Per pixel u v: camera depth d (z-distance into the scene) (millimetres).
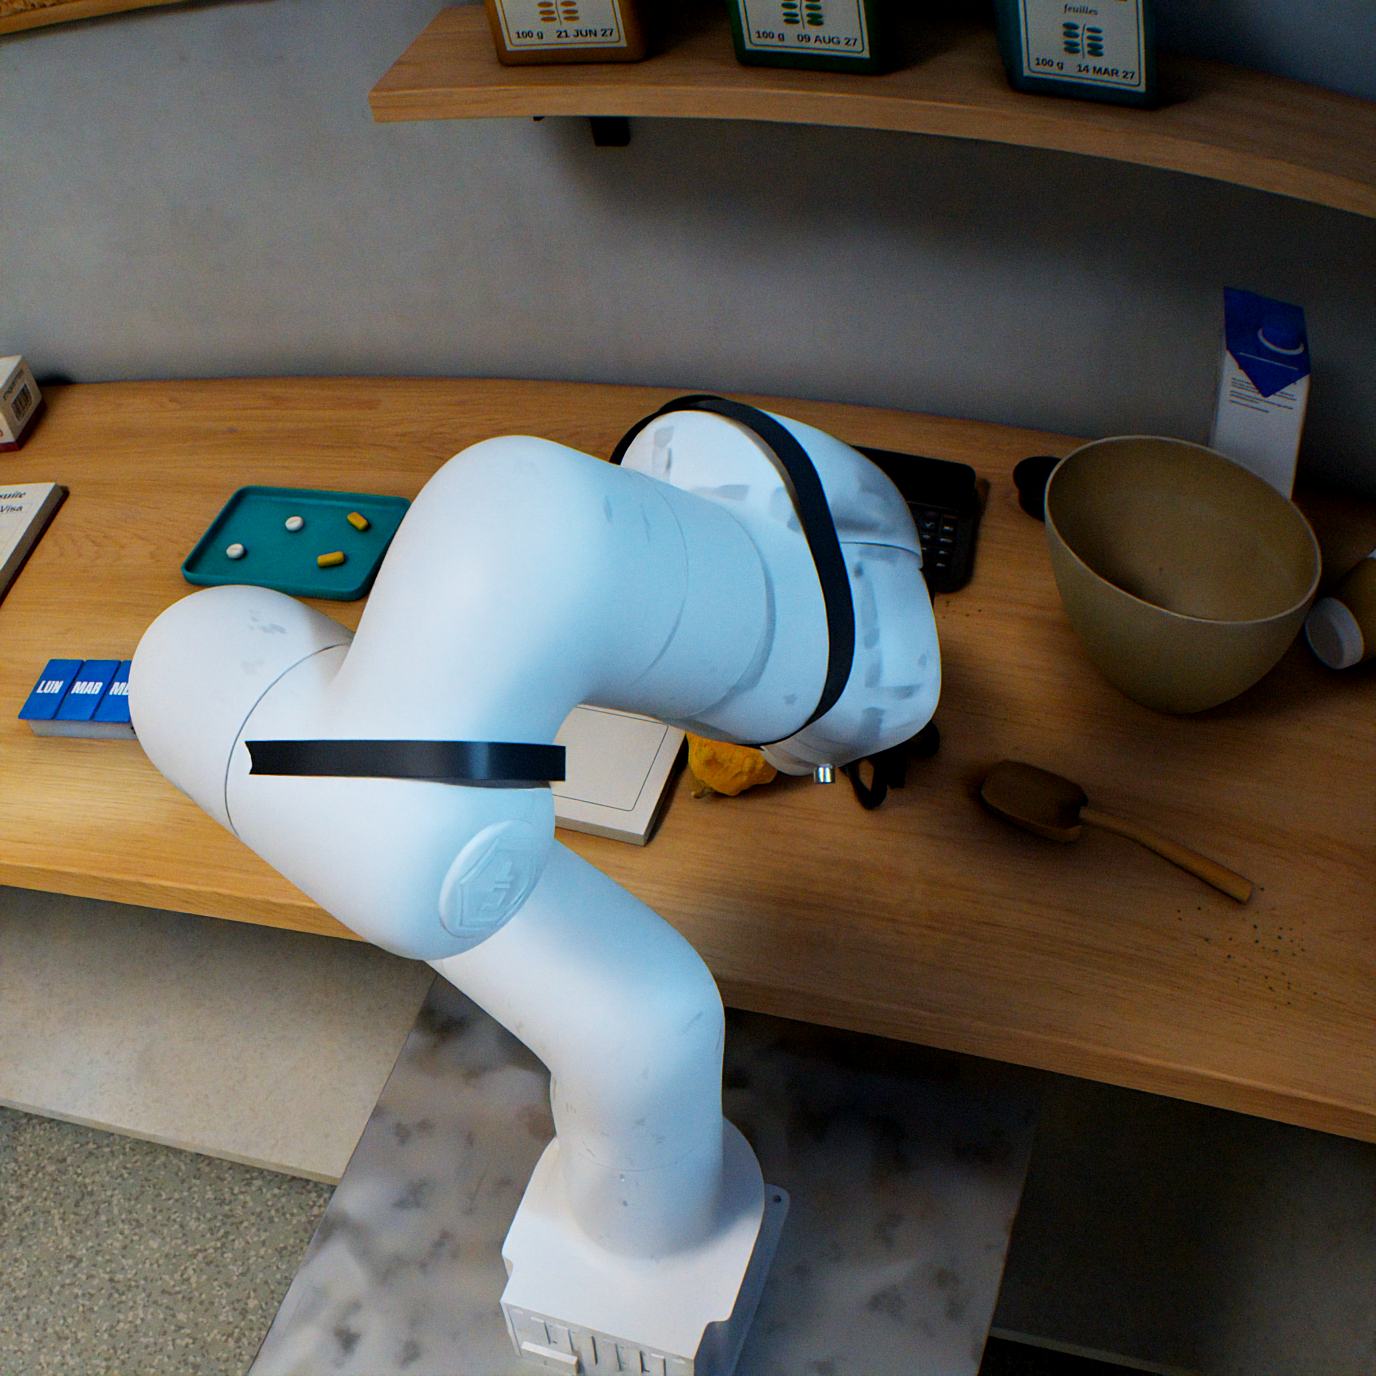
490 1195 886
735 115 705
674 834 856
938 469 924
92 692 1026
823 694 509
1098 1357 1244
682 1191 696
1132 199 758
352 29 913
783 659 481
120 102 1038
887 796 826
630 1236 730
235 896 930
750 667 473
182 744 502
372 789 441
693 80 705
